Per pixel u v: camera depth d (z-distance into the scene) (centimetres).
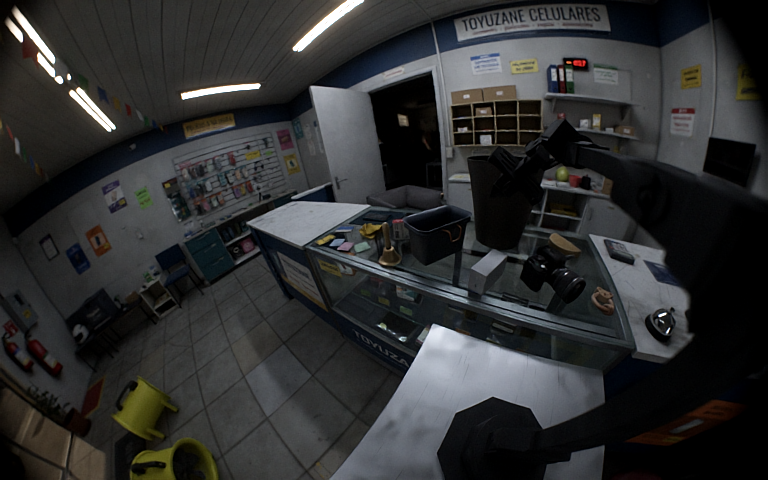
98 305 100.1
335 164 196.6
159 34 42.4
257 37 103.1
